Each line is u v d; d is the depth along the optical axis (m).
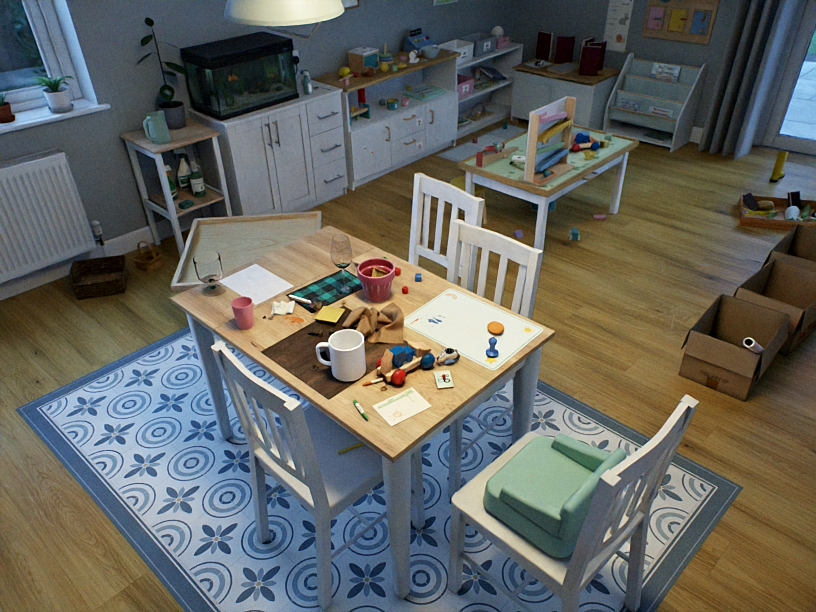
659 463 1.863
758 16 4.946
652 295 3.840
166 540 2.577
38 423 3.127
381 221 4.698
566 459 2.127
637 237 4.396
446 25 5.773
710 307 3.263
